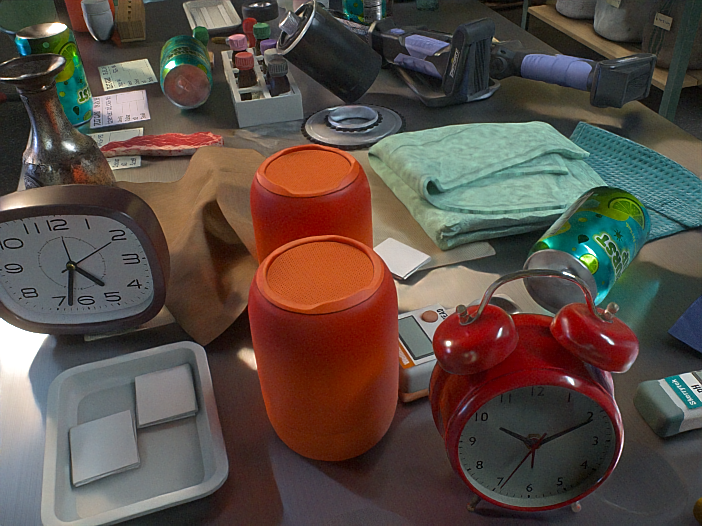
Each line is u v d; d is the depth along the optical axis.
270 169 0.493
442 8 1.217
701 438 0.447
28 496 0.433
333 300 0.367
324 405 0.395
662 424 0.438
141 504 0.403
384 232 0.652
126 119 0.888
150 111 0.908
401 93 0.921
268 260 0.400
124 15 1.146
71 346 0.543
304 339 0.368
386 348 0.395
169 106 0.919
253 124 0.856
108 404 0.488
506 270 0.598
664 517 0.402
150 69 1.031
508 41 0.892
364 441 0.424
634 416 0.463
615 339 0.346
